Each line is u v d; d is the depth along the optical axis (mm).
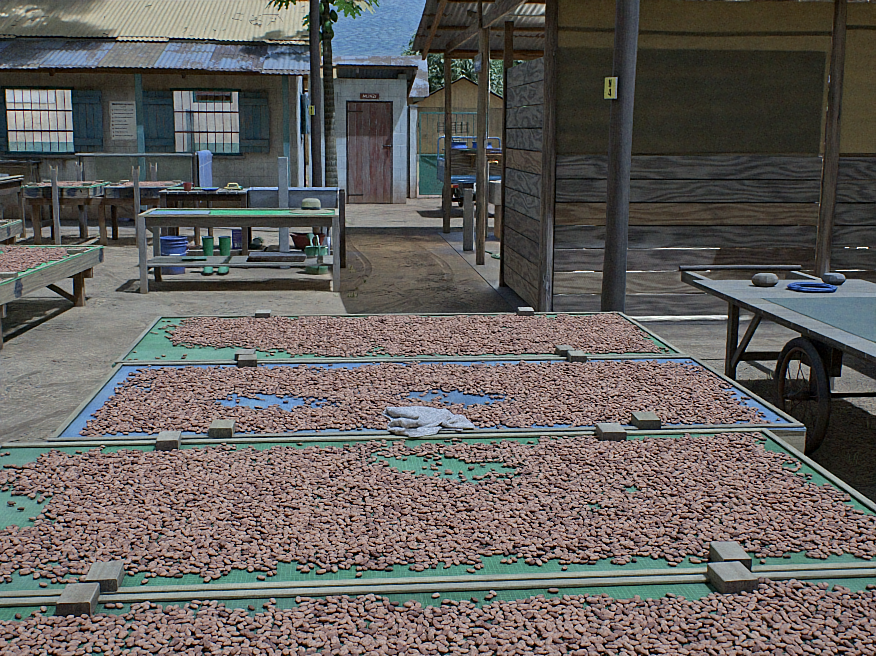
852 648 2117
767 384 6265
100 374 6378
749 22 7937
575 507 2890
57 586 2393
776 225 8336
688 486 3055
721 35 7936
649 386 4278
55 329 7772
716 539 2686
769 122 8090
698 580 2434
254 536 2656
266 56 15957
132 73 15226
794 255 8284
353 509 2863
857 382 6334
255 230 15467
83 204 13106
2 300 6917
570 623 2205
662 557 2585
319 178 14850
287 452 3371
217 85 16761
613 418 3809
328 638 2134
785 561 2566
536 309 8429
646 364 4671
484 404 4023
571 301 8174
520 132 9071
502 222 9973
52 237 13935
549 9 7736
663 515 2835
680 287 8241
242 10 18226
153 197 13050
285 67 15414
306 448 3413
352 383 4276
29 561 2512
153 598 2313
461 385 4258
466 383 4281
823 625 2218
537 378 4388
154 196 13049
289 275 10752
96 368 6536
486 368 4587
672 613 2254
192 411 3818
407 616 2241
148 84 16655
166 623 2206
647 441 3501
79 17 17394
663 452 3380
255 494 2961
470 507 2863
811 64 8042
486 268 11393
